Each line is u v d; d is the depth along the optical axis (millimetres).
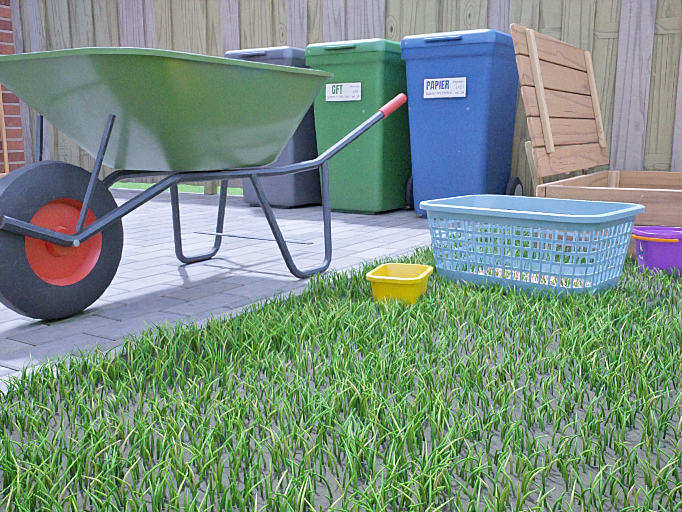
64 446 912
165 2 4828
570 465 834
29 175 1508
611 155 3425
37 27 5595
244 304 1767
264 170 1974
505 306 1568
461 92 3202
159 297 1842
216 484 791
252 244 2702
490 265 1866
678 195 2220
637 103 3327
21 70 1580
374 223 3305
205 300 1806
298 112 1961
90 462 897
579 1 3396
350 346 1337
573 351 1269
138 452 954
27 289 1517
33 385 1164
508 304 1631
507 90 3345
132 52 1404
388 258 2227
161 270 2201
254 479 861
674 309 1700
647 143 3348
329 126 3644
